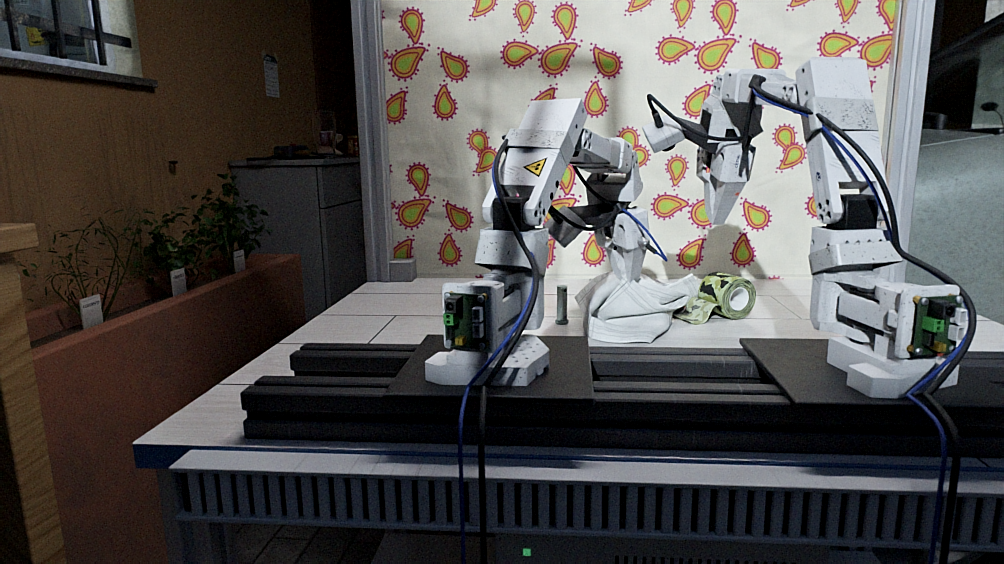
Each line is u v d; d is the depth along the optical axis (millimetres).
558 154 568
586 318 789
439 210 1130
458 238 1137
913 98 997
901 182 1027
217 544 554
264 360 717
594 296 804
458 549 1156
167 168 1814
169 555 548
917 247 1123
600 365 582
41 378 1066
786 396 485
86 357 1163
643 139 1077
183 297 1464
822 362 546
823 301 548
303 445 510
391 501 475
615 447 496
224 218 1871
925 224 1116
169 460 518
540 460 487
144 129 1717
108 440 1219
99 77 1525
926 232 1118
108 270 1590
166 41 1805
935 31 3352
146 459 520
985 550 442
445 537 1192
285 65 2531
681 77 1052
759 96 578
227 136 2120
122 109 1634
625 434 493
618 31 1047
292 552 1537
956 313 452
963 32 3351
